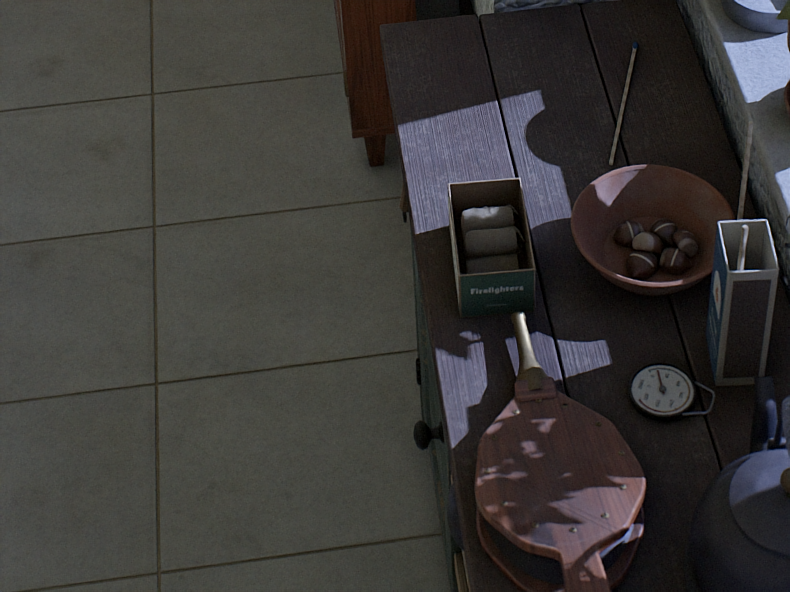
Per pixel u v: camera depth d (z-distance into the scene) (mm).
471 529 1591
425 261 1839
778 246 1861
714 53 2045
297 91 3223
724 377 1697
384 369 2730
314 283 2868
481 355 1742
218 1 3427
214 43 3331
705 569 1470
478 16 2356
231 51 3312
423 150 1965
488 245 1793
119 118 3180
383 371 2727
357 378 2718
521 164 1945
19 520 2538
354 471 2588
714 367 1704
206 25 3372
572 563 1474
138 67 3284
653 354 1738
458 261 1754
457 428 1676
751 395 1698
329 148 3107
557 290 1804
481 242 1792
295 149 3107
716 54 2036
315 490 2565
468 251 1794
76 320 2821
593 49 2095
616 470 1571
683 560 1562
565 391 1721
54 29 3374
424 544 2491
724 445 1654
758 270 1603
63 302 2851
